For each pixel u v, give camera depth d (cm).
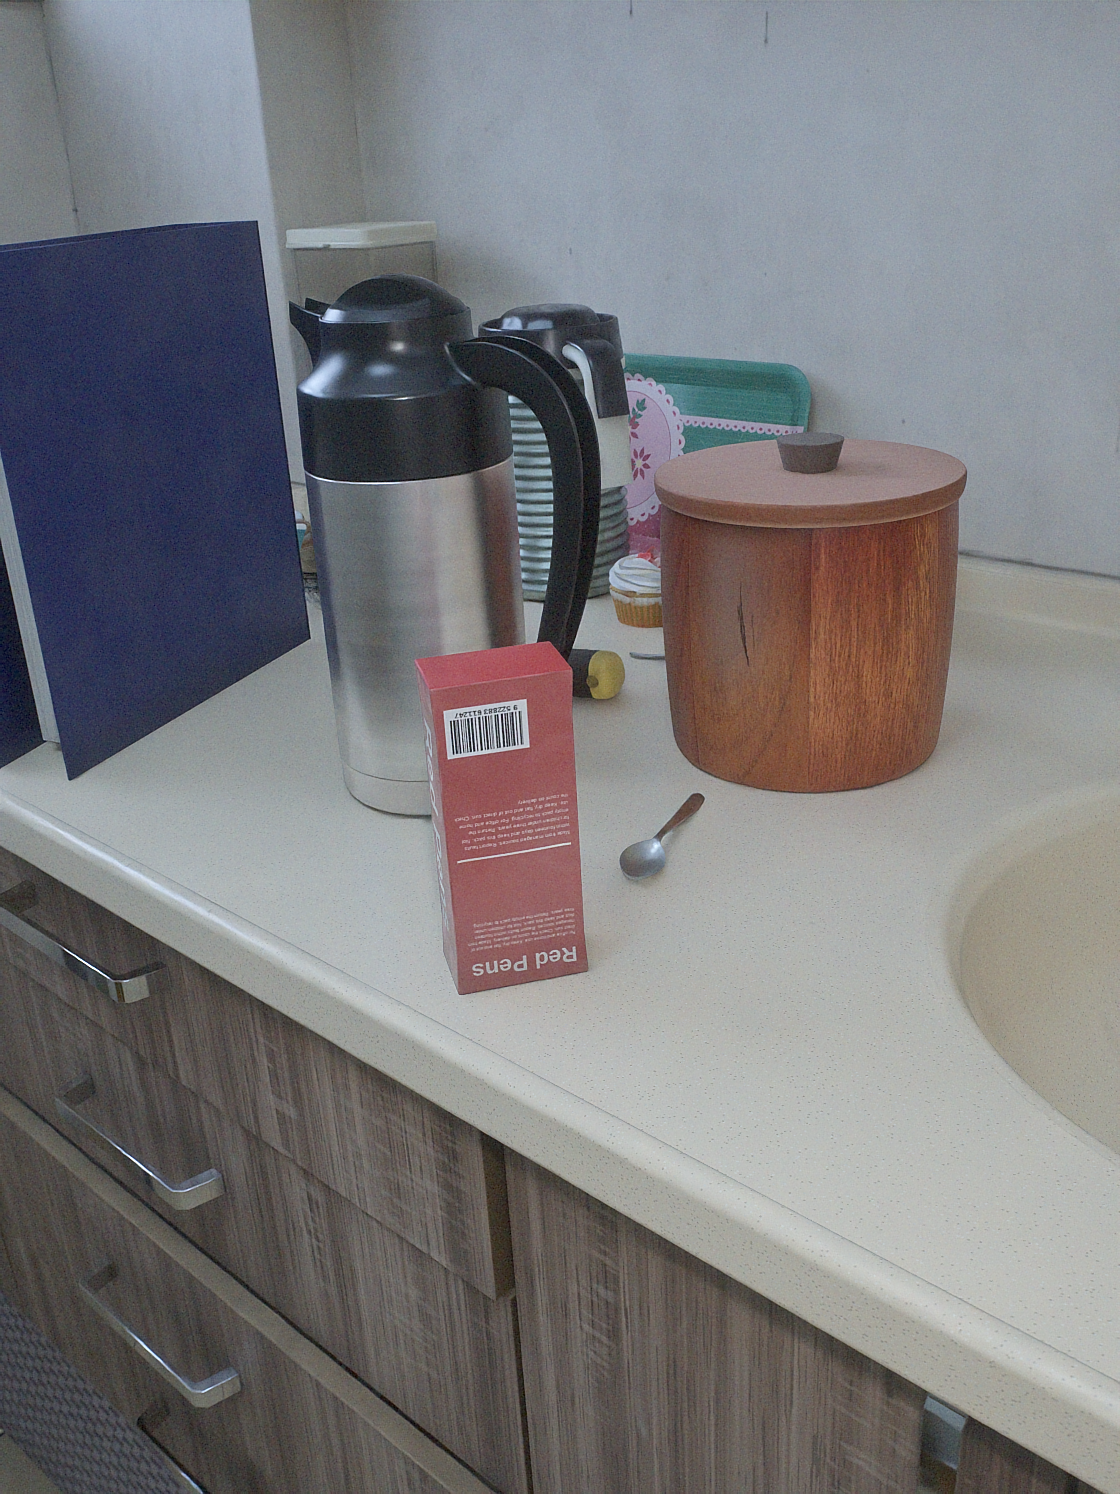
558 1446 77.3
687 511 77.8
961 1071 56.7
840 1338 48.3
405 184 141.8
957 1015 60.4
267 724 96.1
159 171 149.7
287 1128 85.4
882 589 76.0
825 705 78.3
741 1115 55.0
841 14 104.5
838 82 106.5
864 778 80.9
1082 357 100.5
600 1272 68.9
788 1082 56.7
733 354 121.2
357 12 138.6
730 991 63.0
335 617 78.0
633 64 118.6
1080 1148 52.1
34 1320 143.6
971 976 71.7
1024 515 107.6
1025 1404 43.2
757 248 116.1
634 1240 66.0
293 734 94.2
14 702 92.0
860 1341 47.6
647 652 105.4
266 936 69.2
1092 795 79.7
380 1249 84.4
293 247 135.8
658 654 103.5
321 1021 66.4
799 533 74.7
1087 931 81.0
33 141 158.0
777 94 110.3
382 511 73.6
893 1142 53.0
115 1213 110.2
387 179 143.4
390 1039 62.5
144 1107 103.2
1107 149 94.7
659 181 120.6
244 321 100.2
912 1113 54.5
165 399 93.3
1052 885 78.7
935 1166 51.6
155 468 93.1
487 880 62.0
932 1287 45.9
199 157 144.1
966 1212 49.3
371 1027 63.4
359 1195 81.7
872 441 87.8
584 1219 68.3
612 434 108.7
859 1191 50.6
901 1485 58.5
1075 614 105.0
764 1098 55.9
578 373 110.4
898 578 76.2
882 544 75.1
